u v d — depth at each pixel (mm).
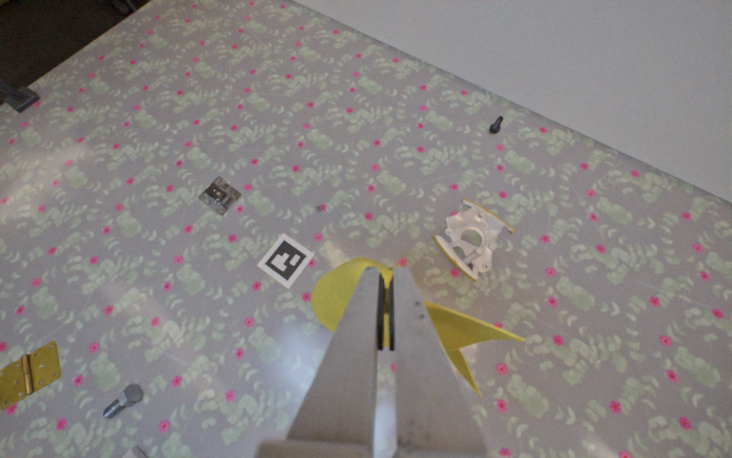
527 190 572
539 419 433
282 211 578
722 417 424
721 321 471
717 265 503
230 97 696
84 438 449
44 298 534
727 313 474
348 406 70
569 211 552
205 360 483
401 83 689
